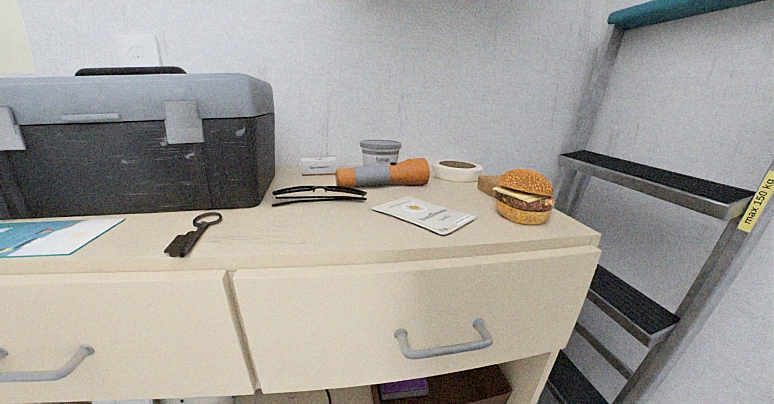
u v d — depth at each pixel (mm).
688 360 503
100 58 492
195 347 278
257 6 525
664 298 559
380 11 575
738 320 426
